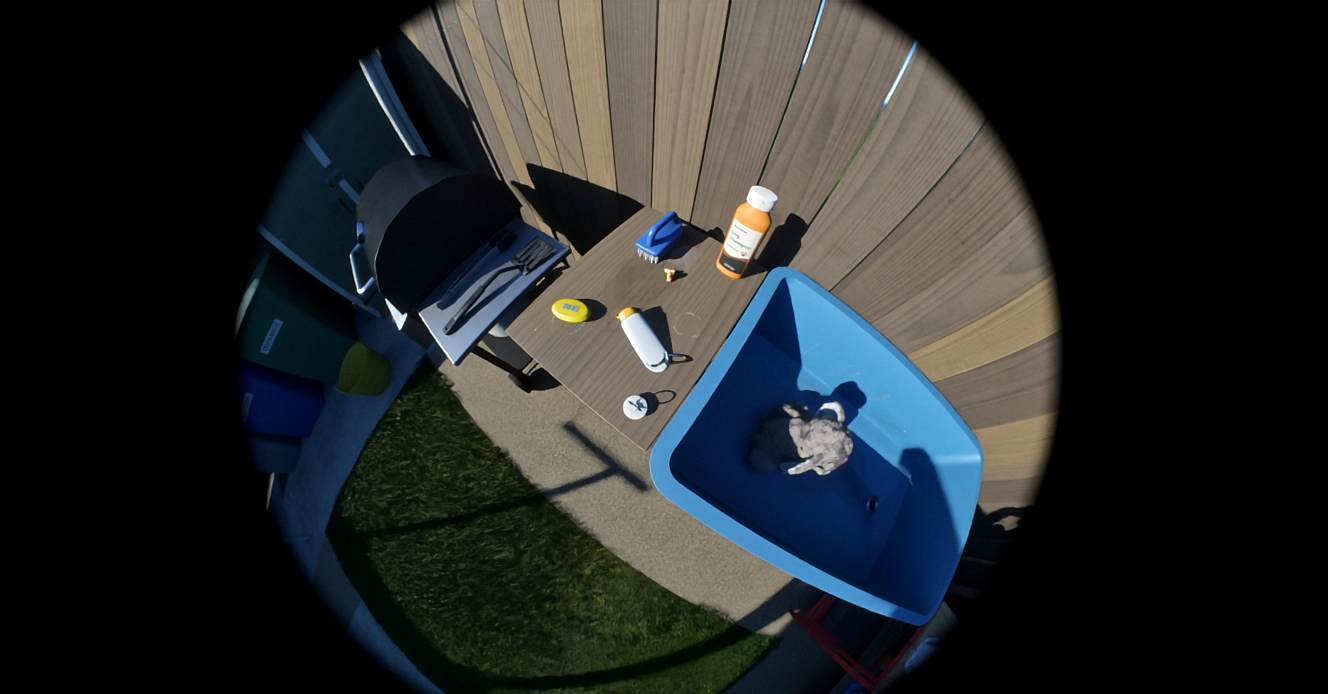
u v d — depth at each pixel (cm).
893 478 55.9
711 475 58.9
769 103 26.5
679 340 44.4
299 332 70.4
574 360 42.6
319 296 95.4
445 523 88.4
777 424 56.3
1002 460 27.2
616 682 60.9
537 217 116.1
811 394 67.0
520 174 89.1
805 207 38.5
